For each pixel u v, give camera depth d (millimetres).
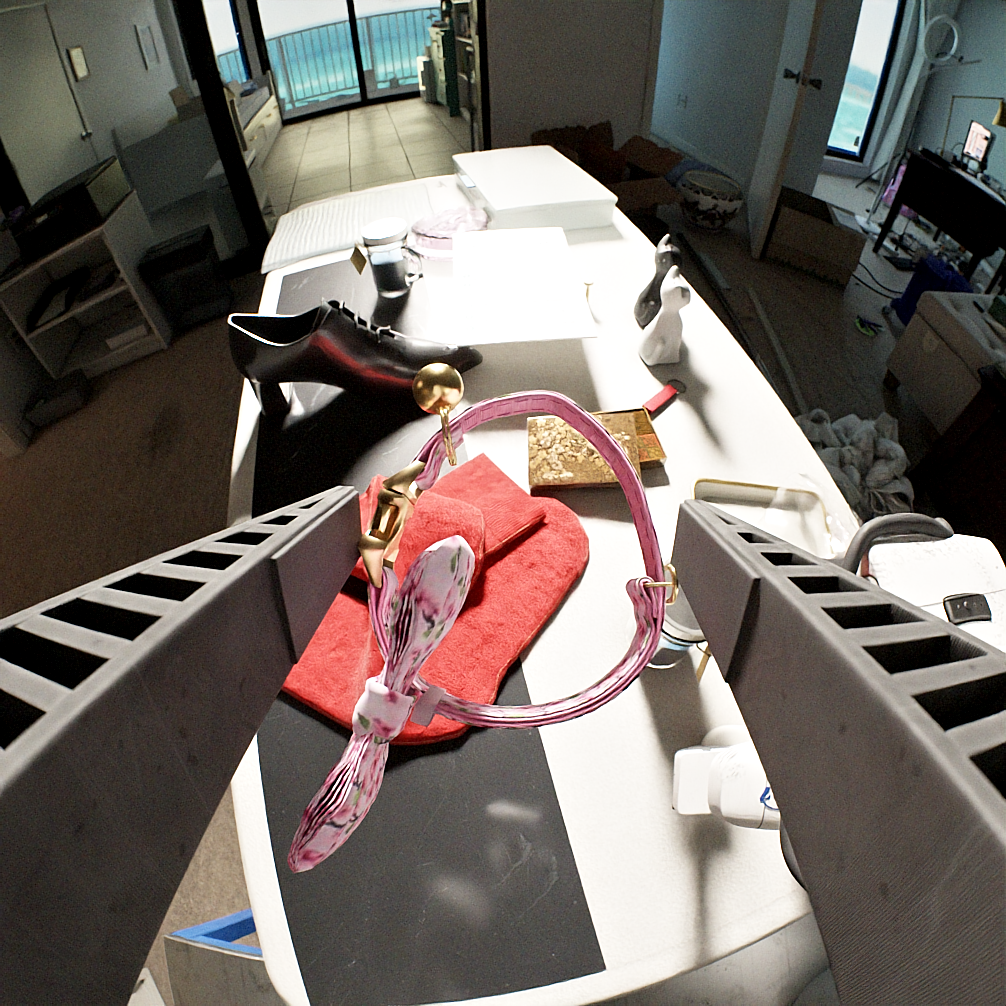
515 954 237
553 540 401
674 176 2378
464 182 714
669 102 2846
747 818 155
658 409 488
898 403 1514
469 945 241
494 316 483
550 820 291
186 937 354
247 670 56
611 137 1893
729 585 69
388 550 102
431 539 369
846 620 51
